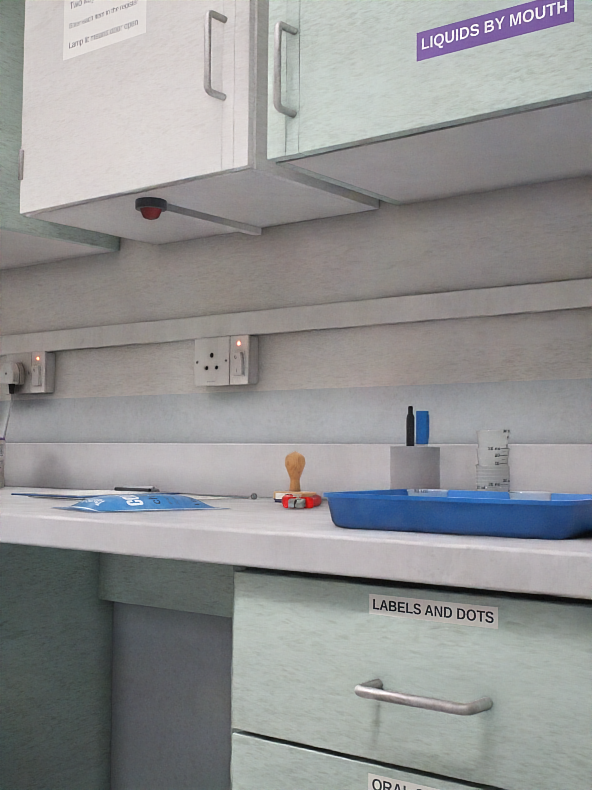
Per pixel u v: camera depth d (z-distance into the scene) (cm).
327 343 175.0
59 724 192.5
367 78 133.0
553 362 150.1
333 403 173.6
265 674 104.8
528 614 87.9
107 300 208.9
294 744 103.1
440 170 146.5
